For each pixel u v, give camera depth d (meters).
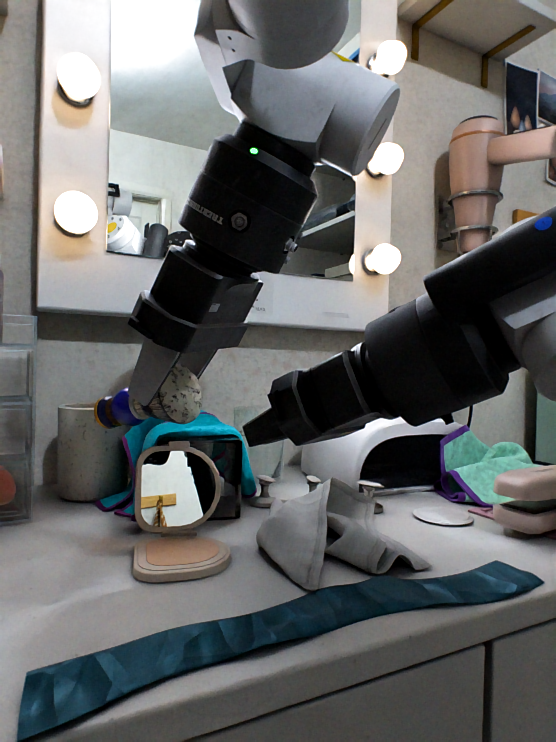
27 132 0.594
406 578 0.361
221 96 0.359
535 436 1.030
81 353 0.626
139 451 0.563
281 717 0.250
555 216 0.284
